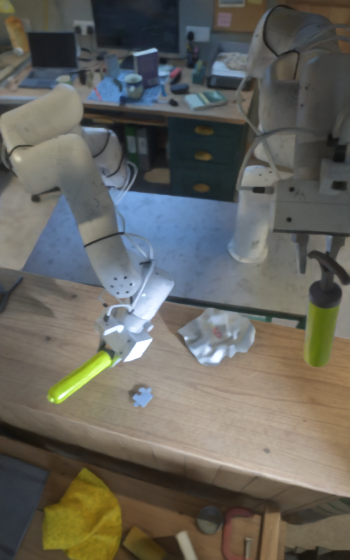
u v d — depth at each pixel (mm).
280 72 562
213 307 1107
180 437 831
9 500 1149
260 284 1111
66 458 1226
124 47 2291
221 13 2170
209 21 2230
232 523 1096
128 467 1375
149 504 1136
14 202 2703
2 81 2353
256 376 910
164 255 1194
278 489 960
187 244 1218
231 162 2195
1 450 1247
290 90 494
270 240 1215
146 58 2023
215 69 2124
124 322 831
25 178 682
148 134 2656
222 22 2207
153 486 1167
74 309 1048
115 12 2148
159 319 1018
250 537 1072
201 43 2344
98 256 713
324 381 895
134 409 873
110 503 1135
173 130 2128
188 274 1144
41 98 726
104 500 1142
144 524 1104
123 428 847
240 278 1127
